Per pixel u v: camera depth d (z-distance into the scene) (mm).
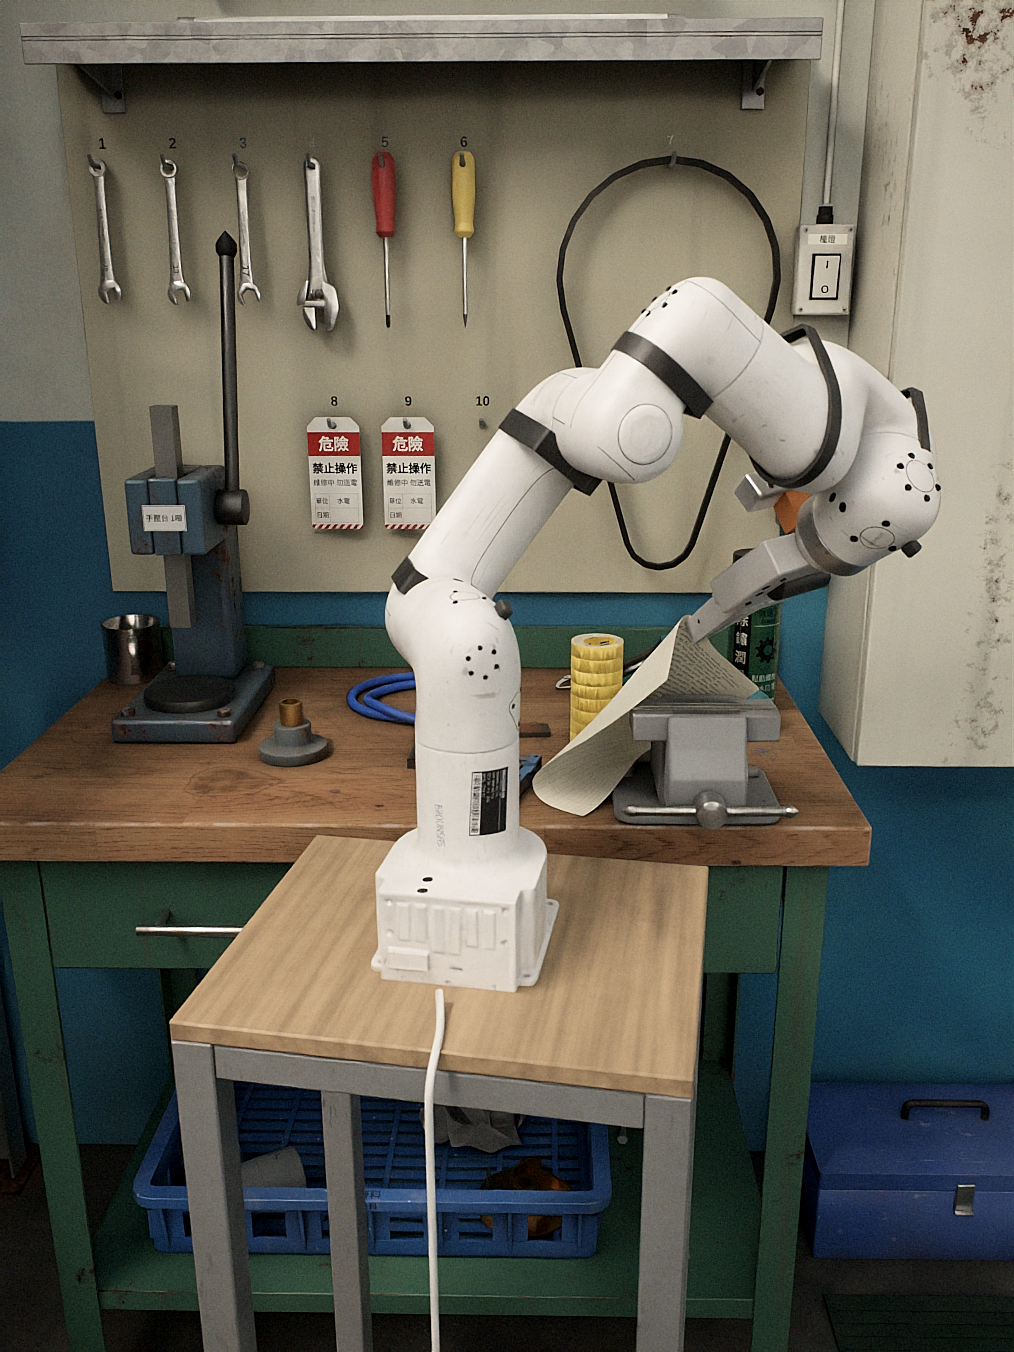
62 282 1593
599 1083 811
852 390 924
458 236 1522
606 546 1675
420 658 881
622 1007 877
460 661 861
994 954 1877
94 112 1516
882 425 979
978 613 1481
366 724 1505
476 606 872
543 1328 1663
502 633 872
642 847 1225
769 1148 1384
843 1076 1951
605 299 1573
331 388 1615
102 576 1717
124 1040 1957
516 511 980
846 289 1538
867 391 950
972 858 1827
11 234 1576
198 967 1313
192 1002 885
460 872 912
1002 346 1383
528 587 1695
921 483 946
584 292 1571
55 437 1657
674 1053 824
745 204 1534
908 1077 1950
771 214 1537
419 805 925
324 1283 1485
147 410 1629
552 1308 1470
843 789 1306
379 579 1696
